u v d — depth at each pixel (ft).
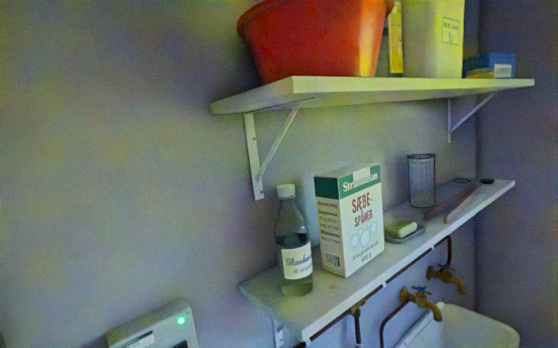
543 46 3.664
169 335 1.503
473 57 2.928
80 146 1.322
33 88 1.211
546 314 4.223
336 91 1.233
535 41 3.711
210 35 1.665
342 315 2.470
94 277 1.396
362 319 2.859
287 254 1.612
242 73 1.814
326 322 1.508
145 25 1.451
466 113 4.098
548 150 3.820
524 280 4.335
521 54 3.835
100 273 1.410
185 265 1.676
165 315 1.516
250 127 1.870
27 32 1.190
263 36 1.358
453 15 2.194
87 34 1.309
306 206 2.253
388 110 2.863
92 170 1.357
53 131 1.259
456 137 3.947
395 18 1.858
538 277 4.196
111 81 1.378
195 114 1.646
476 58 2.909
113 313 1.460
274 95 1.181
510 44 3.900
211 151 1.724
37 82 1.217
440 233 2.316
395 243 2.182
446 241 4.005
